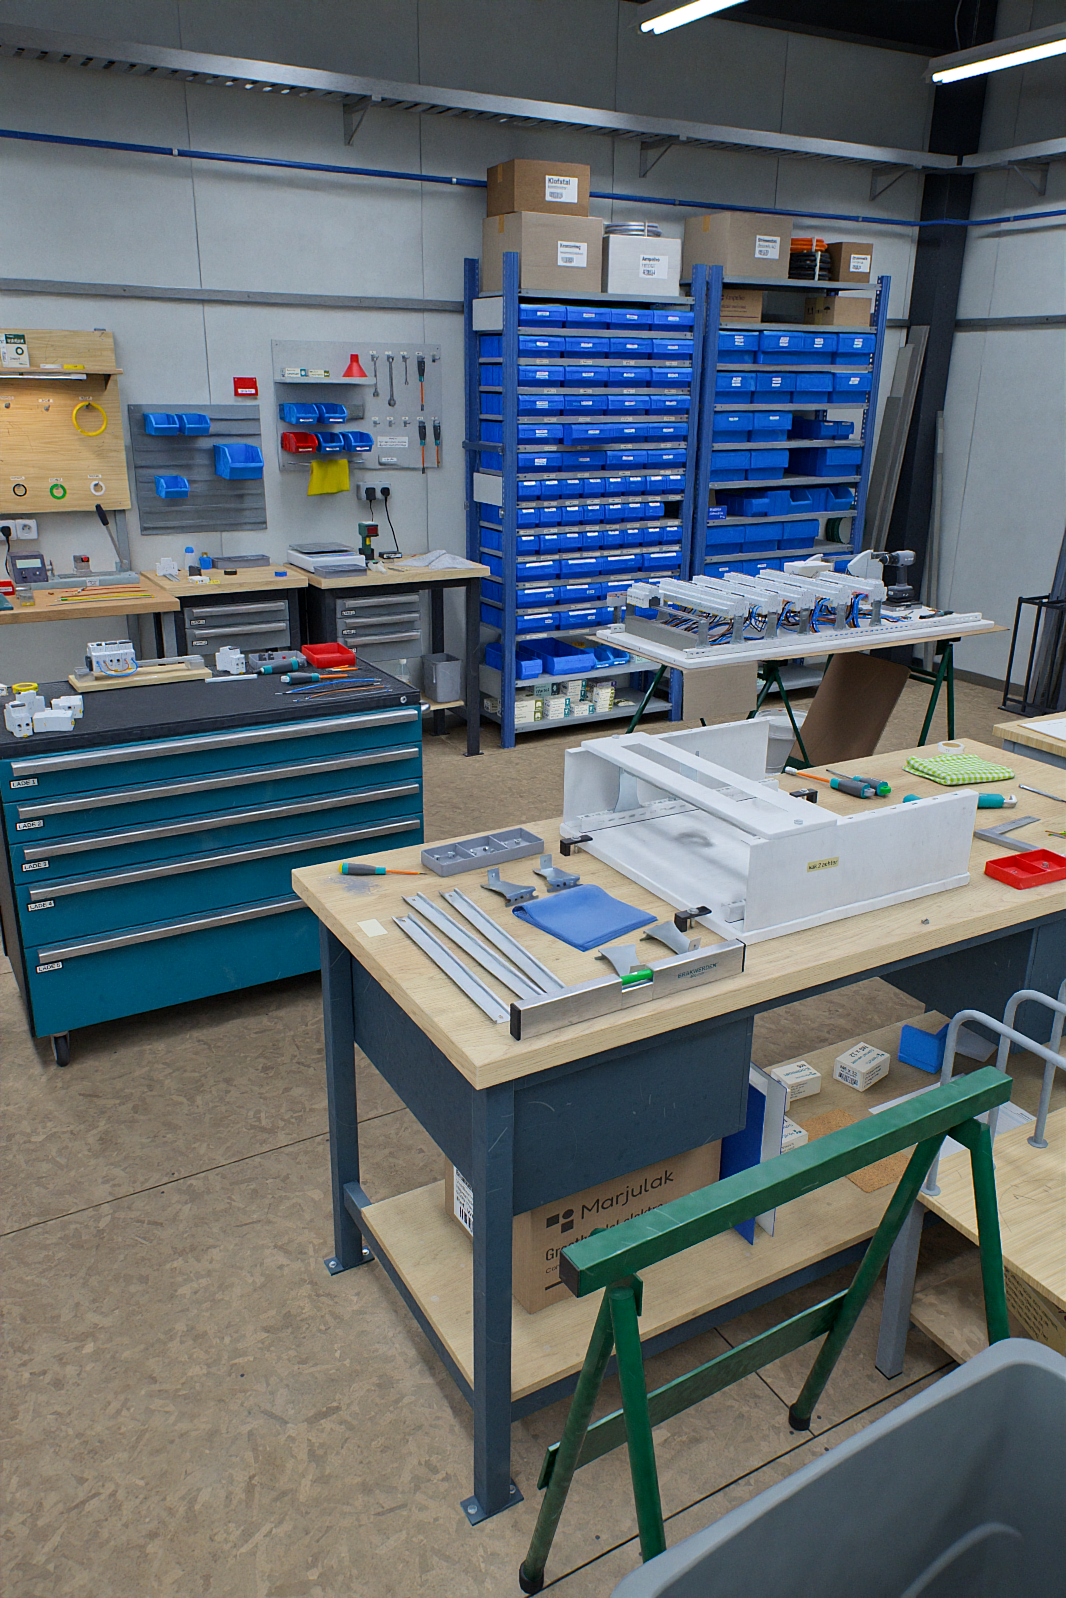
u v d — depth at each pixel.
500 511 5.393
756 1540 0.963
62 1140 2.818
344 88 4.677
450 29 5.082
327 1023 2.249
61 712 2.889
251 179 4.863
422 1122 2.019
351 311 5.218
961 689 6.955
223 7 4.639
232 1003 3.426
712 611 4.111
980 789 2.668
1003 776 2.723
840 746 4.895
